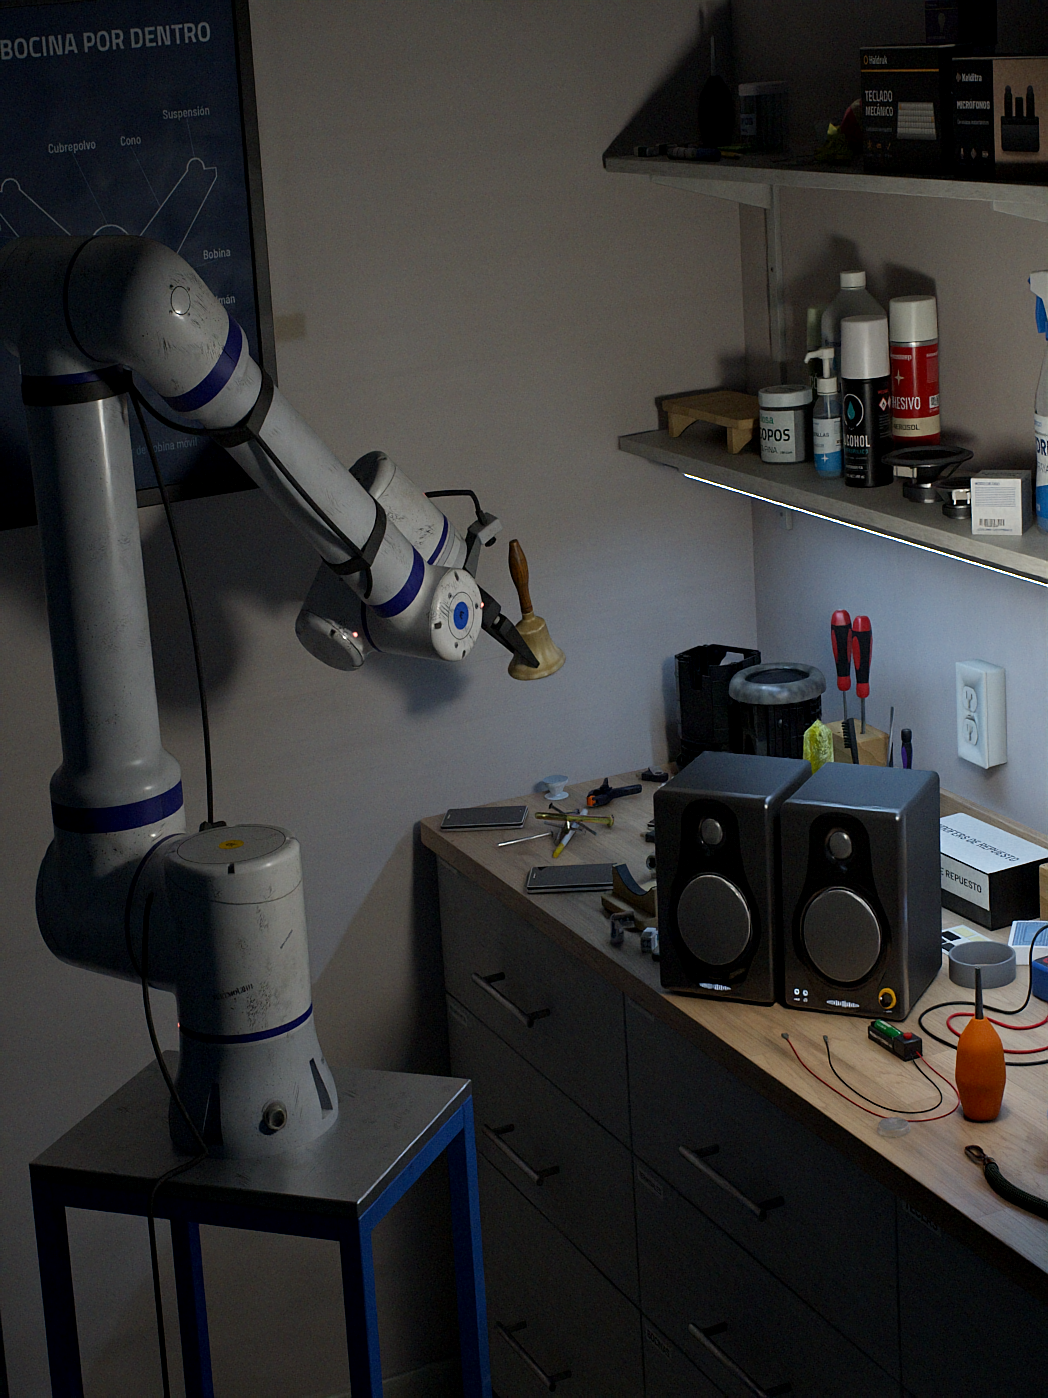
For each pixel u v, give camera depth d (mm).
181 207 3555
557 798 3871
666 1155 3206
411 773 3844
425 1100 2956
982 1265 2527
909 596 3614
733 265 3941
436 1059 3935
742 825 2994
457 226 3741
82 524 2866
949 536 3058
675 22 3838
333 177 3650
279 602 3714
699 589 4003
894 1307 2706
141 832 2929
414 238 3715
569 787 3924
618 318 3873
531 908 3456
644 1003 3148
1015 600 3367
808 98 3693
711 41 3744
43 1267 2904
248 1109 2844
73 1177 2861
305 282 3656
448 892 3826
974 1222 2483
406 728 3829
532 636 3432
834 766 3083
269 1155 2849
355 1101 2969
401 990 3892
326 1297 3918
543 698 3918
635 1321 3370
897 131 3097
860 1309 2778
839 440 3421
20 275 2834
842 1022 2972
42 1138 3686
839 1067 2853
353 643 3208
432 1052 3930
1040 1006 2969
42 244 2843
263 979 2835
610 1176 3385
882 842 2917
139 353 2763
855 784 3015
